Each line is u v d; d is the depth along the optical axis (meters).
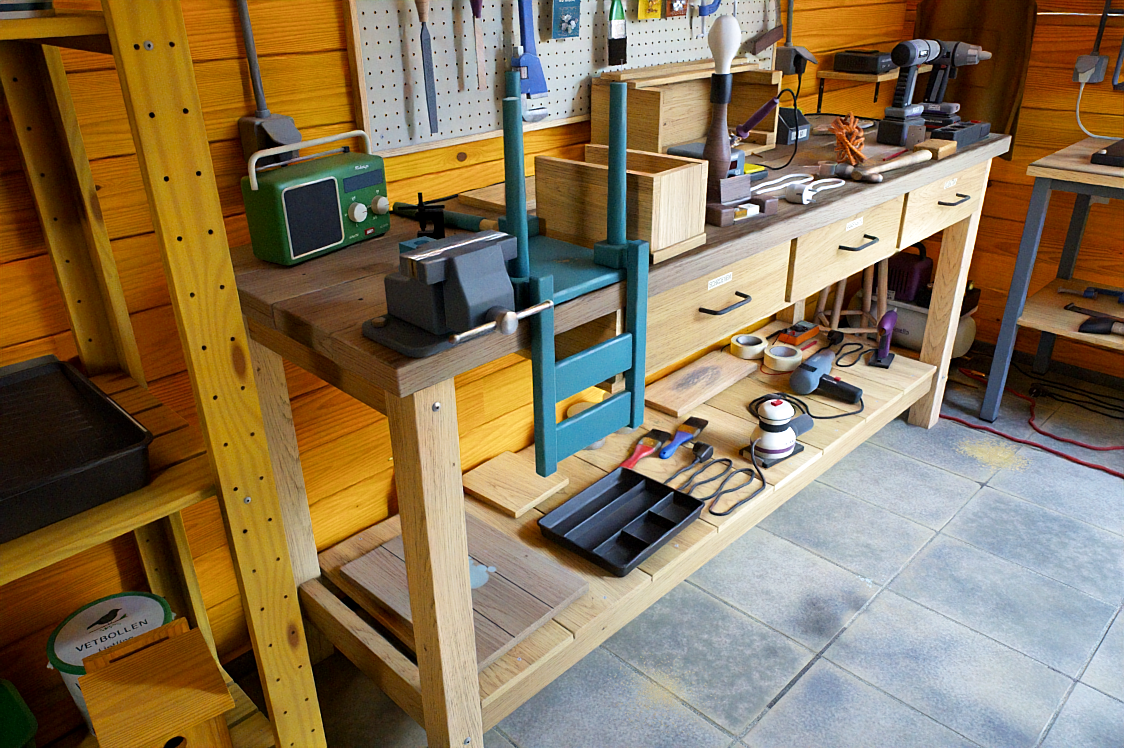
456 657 1.295
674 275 1.355
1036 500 2.266
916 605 1.903
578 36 1.812
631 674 1.730
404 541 1.226
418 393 1.078
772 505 1.999
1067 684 1.690
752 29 2.292
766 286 1.598
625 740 1.583
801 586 1.967
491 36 1.685
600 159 1.501
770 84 2.098
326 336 1.114
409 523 1.196
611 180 1.224
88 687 1.164
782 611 1.891
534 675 1.496
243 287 1.266
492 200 1.645
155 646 1.227
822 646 1.793
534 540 1.780
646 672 1.734
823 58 2.639
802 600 1.923
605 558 1.668
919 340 2.977
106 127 1.265
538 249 1.356
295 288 1.259
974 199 2.247
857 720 1.618
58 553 0.928
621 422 1.343
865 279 2.976
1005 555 2.058
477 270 1.001
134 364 1.317
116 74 1.253
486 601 1.582
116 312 1.275
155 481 1.046
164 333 1.421
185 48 0.844
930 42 2.120
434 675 1.304
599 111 1.911
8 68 1.124
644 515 1.811
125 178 1.305
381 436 1.826
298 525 1.624
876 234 1.877
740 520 1.900
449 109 1.666
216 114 1.373
